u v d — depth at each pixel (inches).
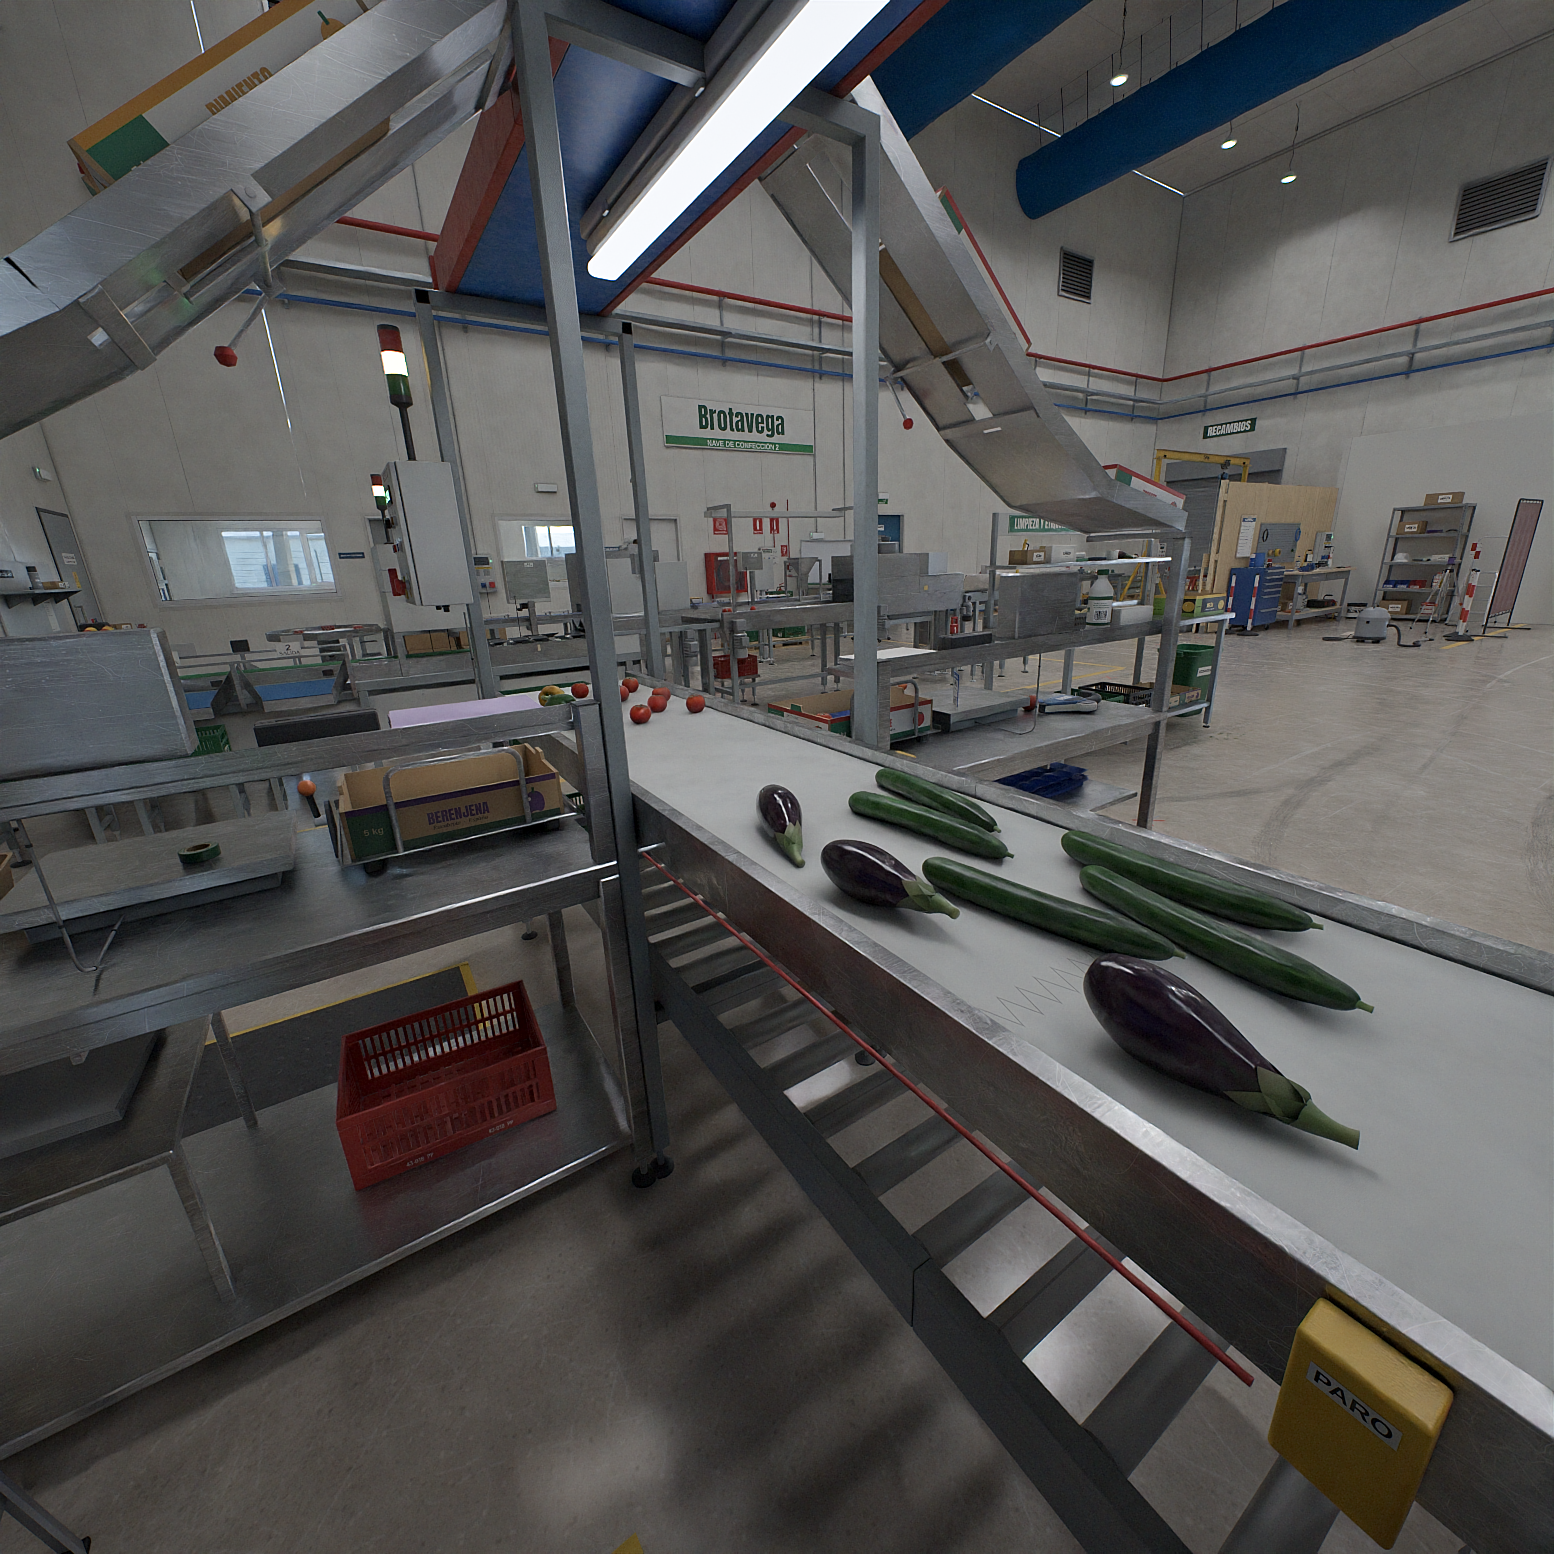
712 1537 38.27
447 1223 50.91
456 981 90.44
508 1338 48.55
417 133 43.67
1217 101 424.65
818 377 481.52
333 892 47.87
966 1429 42.57
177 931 43.33
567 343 41.32
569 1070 65.92
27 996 37.03
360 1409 44.74
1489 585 415.63
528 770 66.80
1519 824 127.65
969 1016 24.88
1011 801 47.67
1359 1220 18.14
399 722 44.54
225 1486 41.19
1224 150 579.63
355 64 33.93
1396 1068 23.27
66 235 30.10
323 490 343.28
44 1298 46.61
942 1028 25.49
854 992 30.17
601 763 48.78
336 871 51.26
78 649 34.76
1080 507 81.53
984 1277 51.45
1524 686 241.40
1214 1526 37.97
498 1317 49.94
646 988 55.42
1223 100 422.74
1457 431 414.34
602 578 45.77
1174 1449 41.27
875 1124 65.66
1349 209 555.43
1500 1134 20.57
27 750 34.59
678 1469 41.20
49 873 46.23
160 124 31.28
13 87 262.52
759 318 447.75
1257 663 306.63
